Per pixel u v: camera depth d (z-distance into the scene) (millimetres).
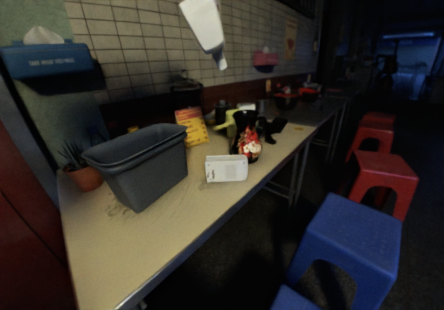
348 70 3499
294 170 861
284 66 1632
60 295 635
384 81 5070
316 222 587
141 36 669
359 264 460
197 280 834
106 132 670
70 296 672
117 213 347
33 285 555
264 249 964
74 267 242
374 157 956
